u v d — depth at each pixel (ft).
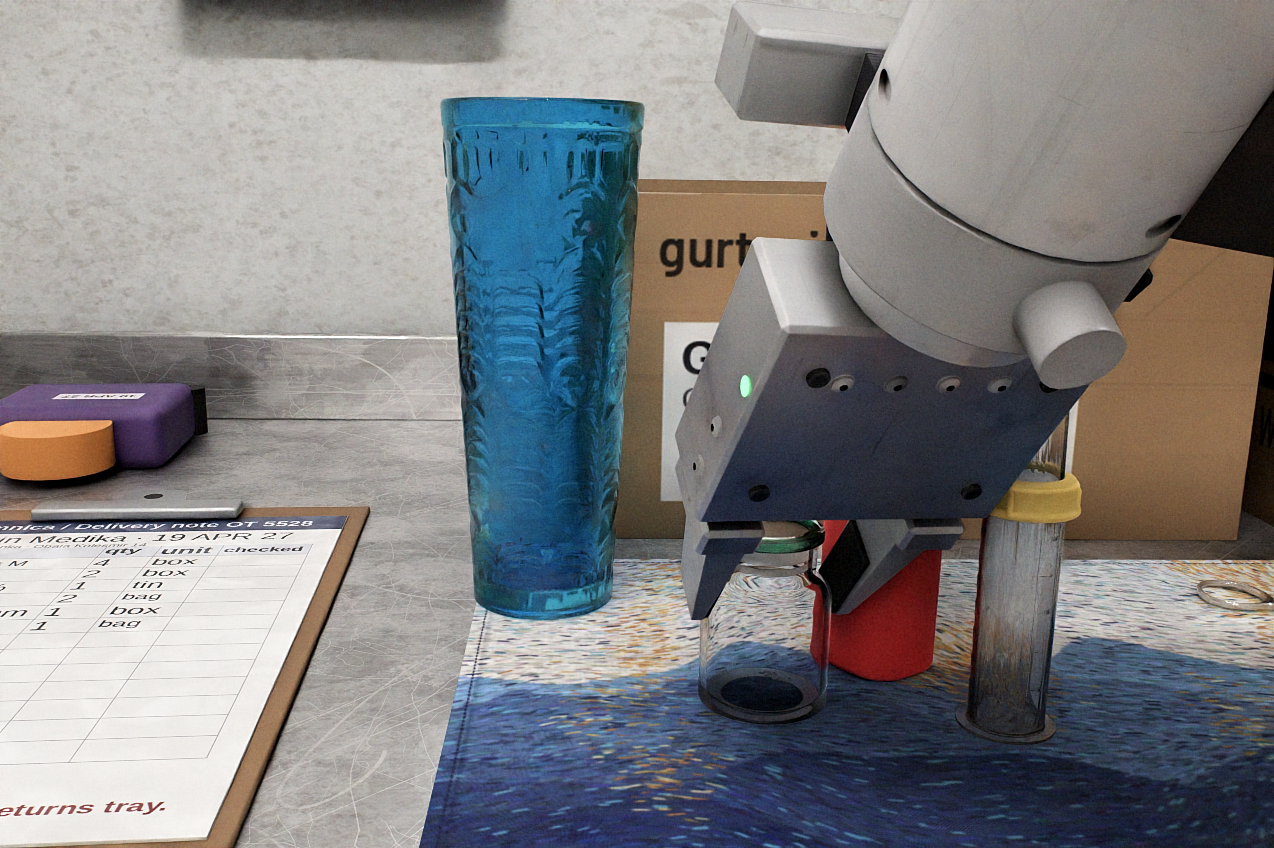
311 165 2.781
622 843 1.101
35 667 1.428
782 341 0.946
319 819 1.143
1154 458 1.981
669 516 1.972
